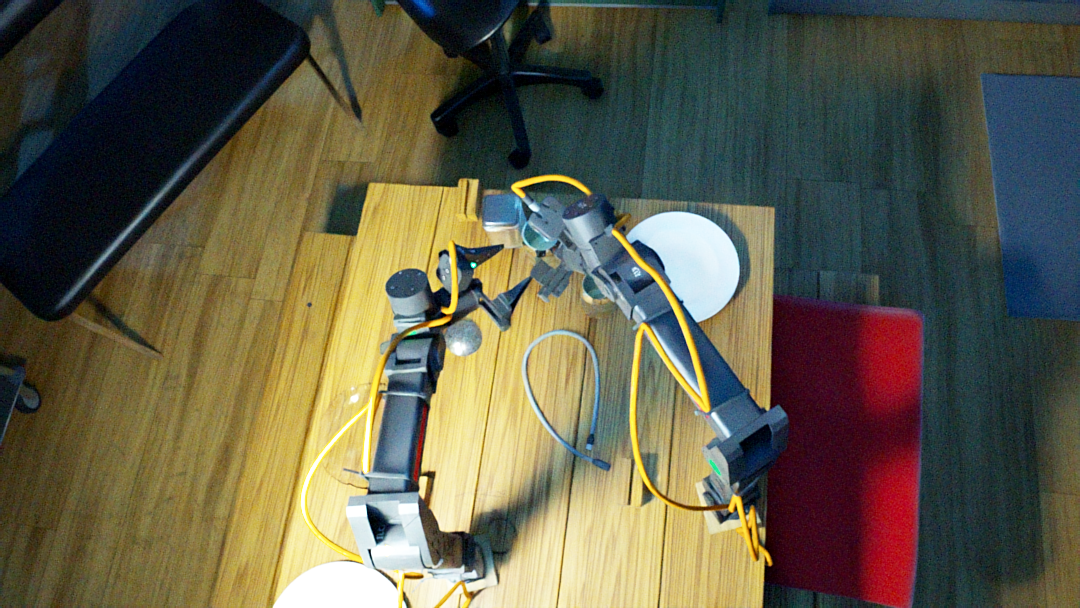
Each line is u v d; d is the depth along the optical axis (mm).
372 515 815
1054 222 1996
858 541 1349
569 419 1234
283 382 1648
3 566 2062
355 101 2460
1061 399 1841
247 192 2392
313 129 2444
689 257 1297
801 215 2109
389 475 795
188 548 2010
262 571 1509
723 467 768
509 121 2350
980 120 2137
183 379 2190
